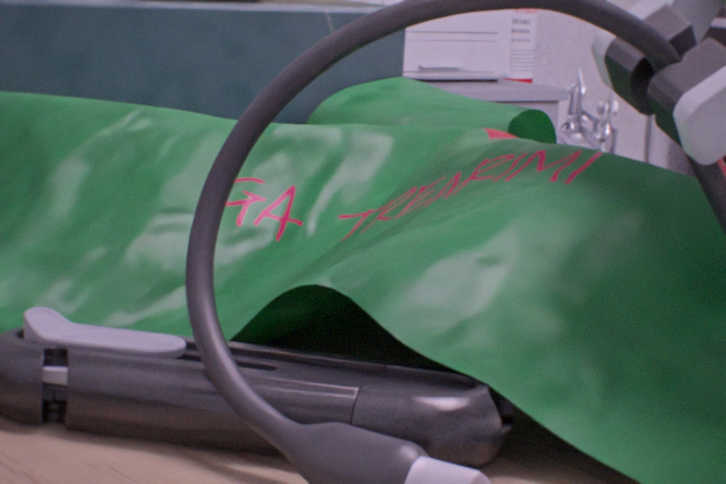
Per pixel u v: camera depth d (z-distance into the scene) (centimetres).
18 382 34.8
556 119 327.8
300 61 35.0
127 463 33.3
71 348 35.3
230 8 67.9
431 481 30.1
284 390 33.6
